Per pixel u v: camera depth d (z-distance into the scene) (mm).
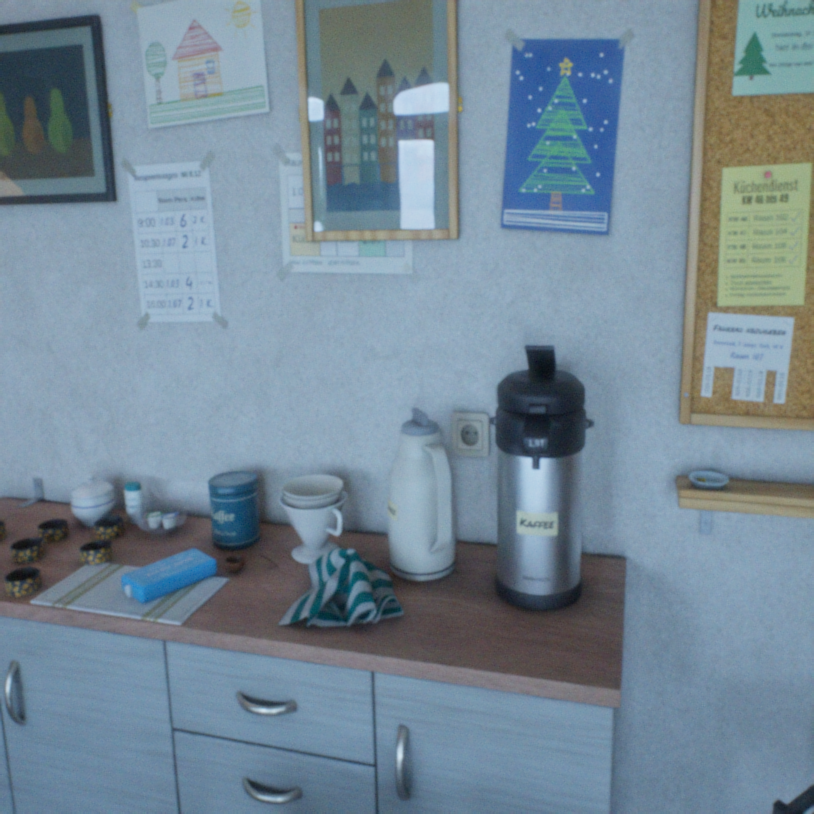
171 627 1363
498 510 1414
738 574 1533
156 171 1723
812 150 1348
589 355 1534
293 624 1358
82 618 1417
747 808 1620
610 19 1409
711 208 1411
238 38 1611
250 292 1716
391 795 1309
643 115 1423
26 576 1541
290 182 1640
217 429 1807
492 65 1481
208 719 1388
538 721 1205
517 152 1496
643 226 1460
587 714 1180
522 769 1229
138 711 1431
